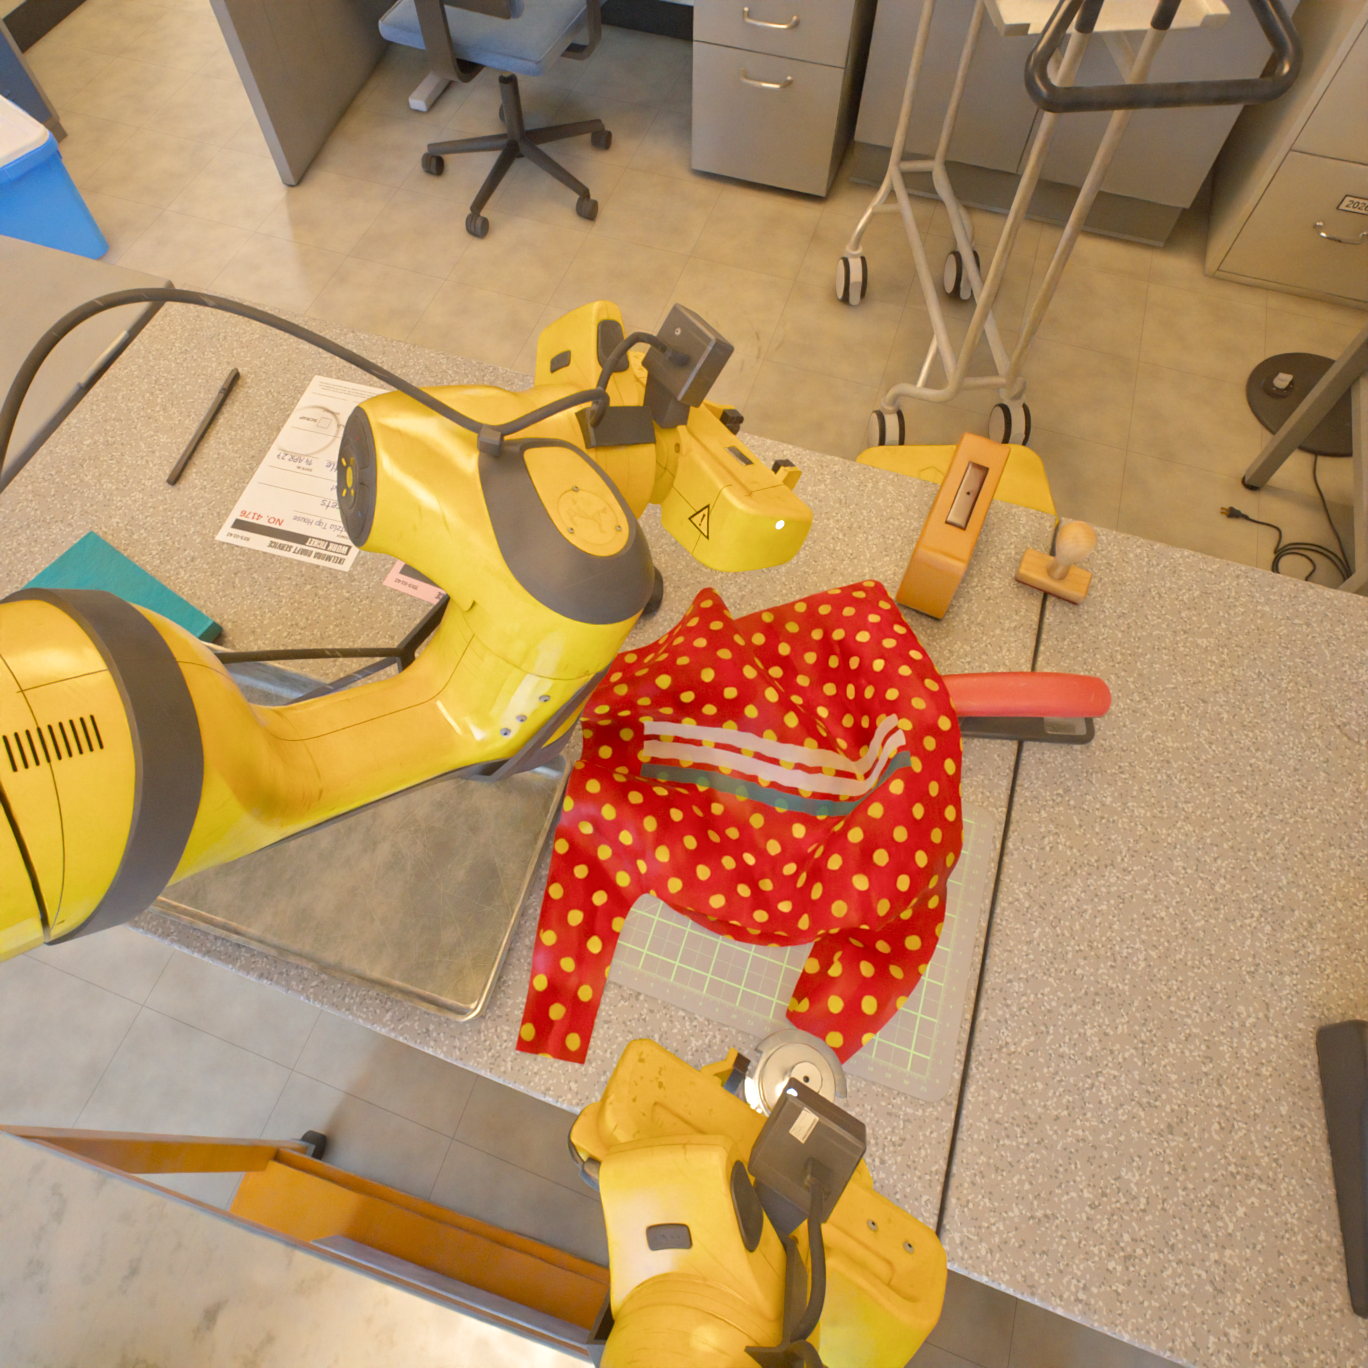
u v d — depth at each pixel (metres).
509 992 0.648
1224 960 0.654
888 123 2.367
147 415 0.915
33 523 0.852
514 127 2.472
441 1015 0.606
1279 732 0.738
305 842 0.698
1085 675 0.701
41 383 0.937
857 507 0.850
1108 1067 0.621
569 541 0.420
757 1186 0.415
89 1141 0.860
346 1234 1.204
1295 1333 0.550
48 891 0.271
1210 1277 0.564
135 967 1.584
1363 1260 0.550
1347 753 0.728
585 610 0.423
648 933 0.664
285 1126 1.464
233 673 0.765
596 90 2.822
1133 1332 0.551
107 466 0.884
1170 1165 0.593
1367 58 1.901
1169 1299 0.559
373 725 0.456
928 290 1.977
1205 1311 0.556
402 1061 1.508
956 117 2.297
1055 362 2.250
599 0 2.138
